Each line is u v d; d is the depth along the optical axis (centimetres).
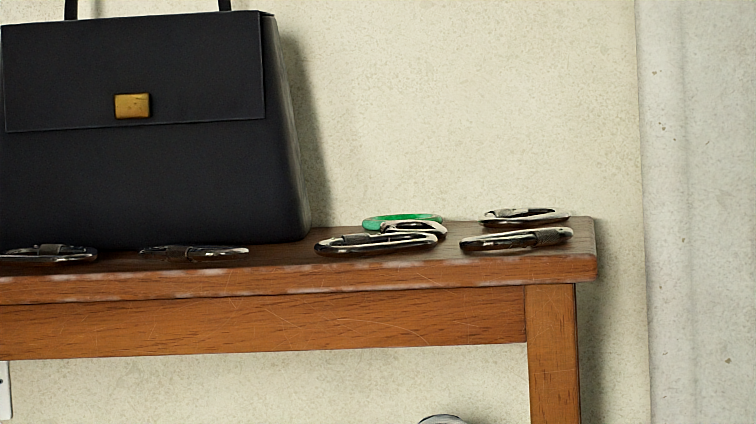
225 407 178.5
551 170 172.4
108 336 144.5
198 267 141.9
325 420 177.4
